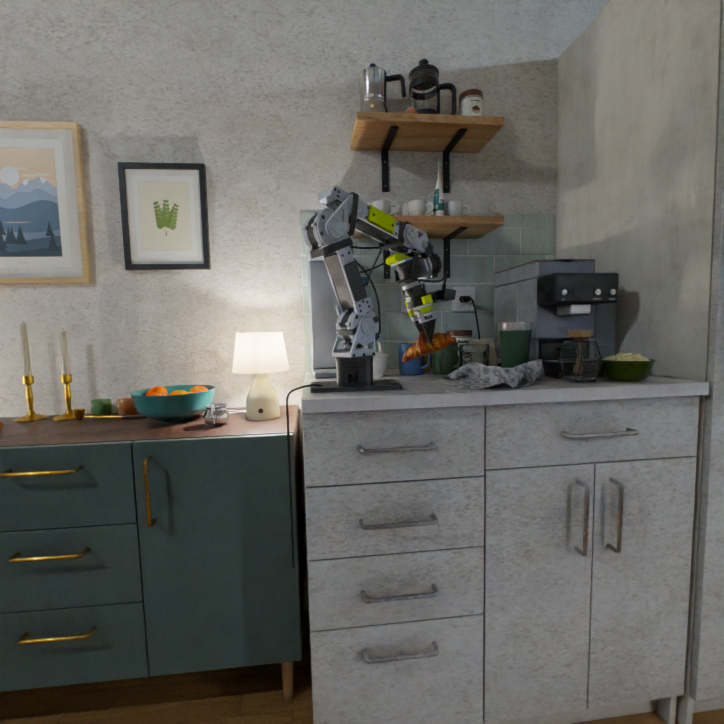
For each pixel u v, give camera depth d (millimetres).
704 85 918
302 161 1377
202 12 1305
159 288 1359
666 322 1042
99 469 980
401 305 1442
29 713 1109
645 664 988
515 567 927
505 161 1455
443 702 934
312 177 1385
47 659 1002
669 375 1038
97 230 1323
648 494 950
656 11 1035
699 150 937
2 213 1273
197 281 1371
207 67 1320
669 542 967
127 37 1287
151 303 1360
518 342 1080
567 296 1057
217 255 1371
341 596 885
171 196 1324
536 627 945
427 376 1176
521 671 950
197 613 1035
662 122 1031
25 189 1274
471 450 892
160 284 1358
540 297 1119
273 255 1392
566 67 1401
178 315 1372
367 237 1404
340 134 1384
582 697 975
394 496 881
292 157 1373
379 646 905
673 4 986
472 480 898
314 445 852
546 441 910
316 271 1268
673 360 1025
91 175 1308
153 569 1014
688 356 984
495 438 896
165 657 1035
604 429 924
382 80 1259
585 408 914
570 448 918
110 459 981
